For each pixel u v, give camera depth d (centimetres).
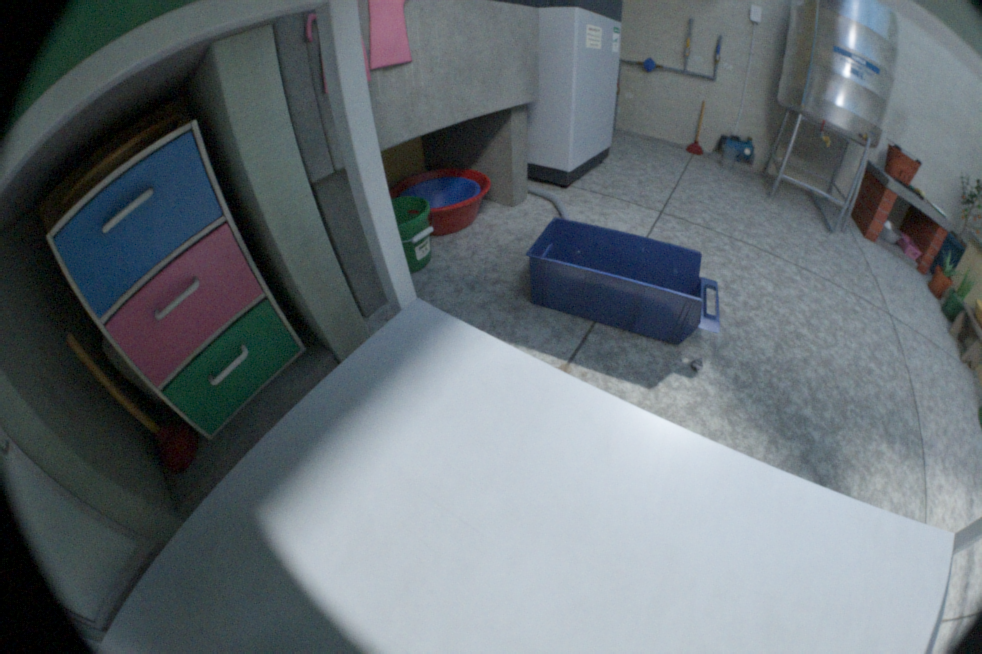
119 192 21.7
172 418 50.4
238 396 53.9
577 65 104.6
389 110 61.8
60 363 17.2
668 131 219.7
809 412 60.7
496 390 44.1
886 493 39.2
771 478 31.9
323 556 26.5
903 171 105.3
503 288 95.0
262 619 18.4
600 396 43.1
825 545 23.1
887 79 67.0
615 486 34.1
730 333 80.9
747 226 126.4
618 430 39.4
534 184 149.3
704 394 67.8
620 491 33.6
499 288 95.0
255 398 58.3
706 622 20.9
